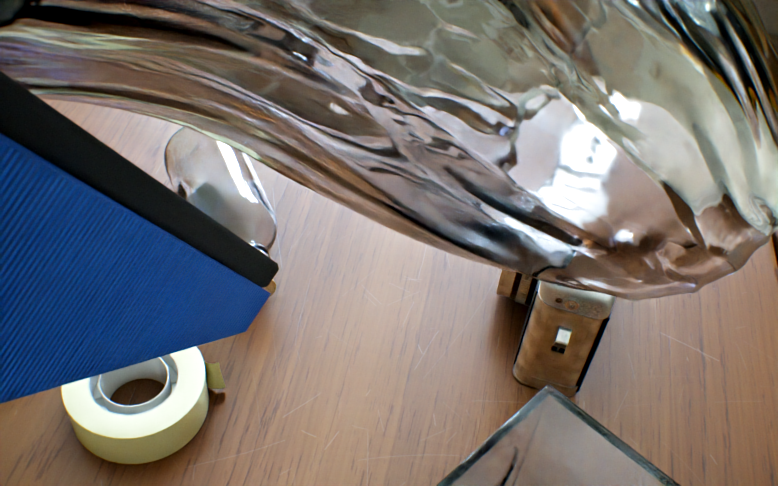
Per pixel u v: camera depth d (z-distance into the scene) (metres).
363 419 0.343
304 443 0.333
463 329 0.382
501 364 0.369
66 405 0.313
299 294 0.388
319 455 0.330
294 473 0.323
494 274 0.407
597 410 0.356
